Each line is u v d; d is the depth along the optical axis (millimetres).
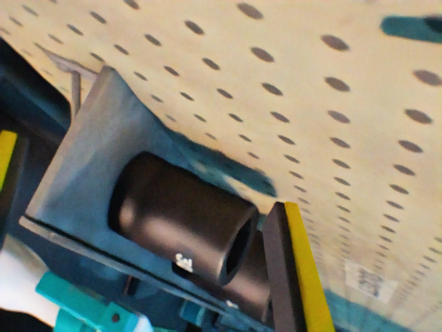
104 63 298
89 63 313
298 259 102
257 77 213
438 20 130
